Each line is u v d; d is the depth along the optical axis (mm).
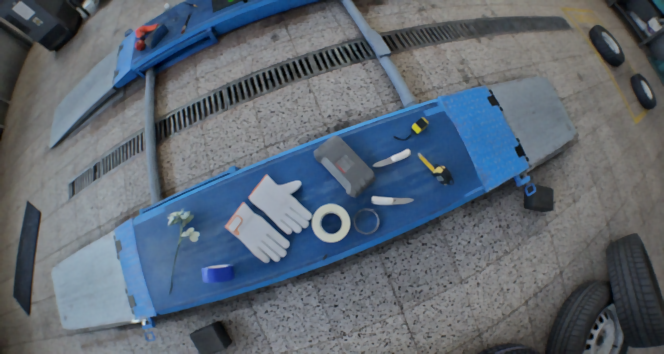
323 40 1188
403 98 1051
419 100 1108
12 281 768
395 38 1201
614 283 667
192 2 1134
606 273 899
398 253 948
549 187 1019
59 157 1026
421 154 904
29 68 1304
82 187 982
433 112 947
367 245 836
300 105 1092
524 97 1058
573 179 1032
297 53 1166
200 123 1072
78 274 802
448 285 917
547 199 923
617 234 953
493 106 991
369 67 1147
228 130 1062
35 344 677
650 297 472
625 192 1019
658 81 1364
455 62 1173
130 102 1110
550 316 863
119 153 1043
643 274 539
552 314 864
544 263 930
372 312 892
